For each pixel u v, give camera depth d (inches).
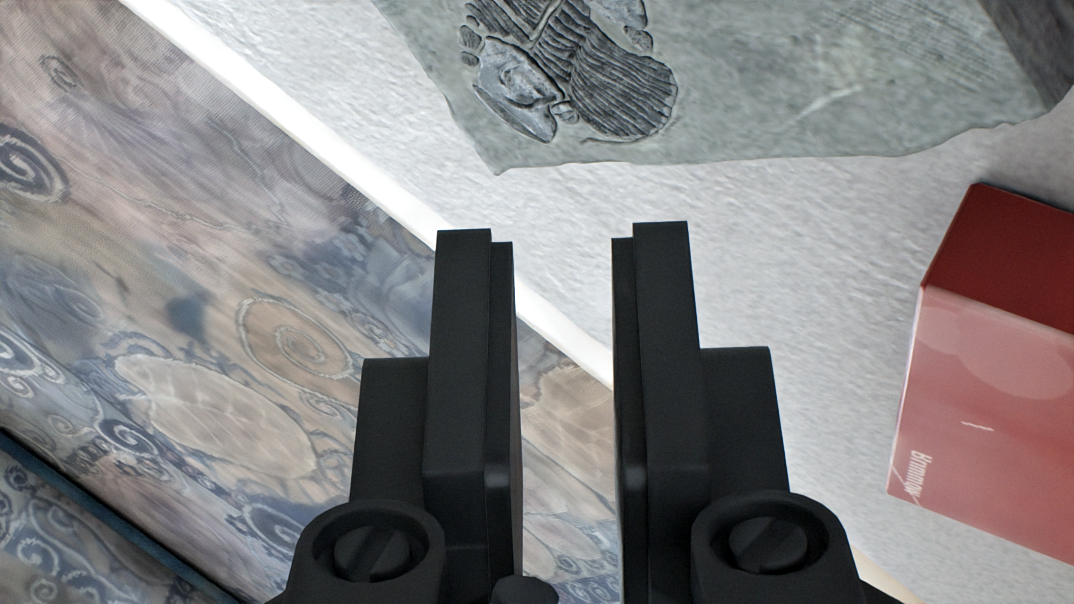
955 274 12.34
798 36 10.52
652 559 7.40
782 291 14.58
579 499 41.93
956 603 17.03
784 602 6.86
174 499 51.75
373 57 14.63
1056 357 12.26
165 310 44.11
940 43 10.10
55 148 40.05
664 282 8.09
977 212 12.50
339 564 7.21
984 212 12.49
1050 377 12.44
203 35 15.58
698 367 7.67
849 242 13.76
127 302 44.55
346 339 41.48
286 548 50.87
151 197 40.00
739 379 8.13
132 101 37.26
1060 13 10.11
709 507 7.24
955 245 12.42
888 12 10.09
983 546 16.10
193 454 49.14
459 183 15.43
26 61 37.95
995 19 9.85
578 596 45.38
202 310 43.36
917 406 13.37
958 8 9.85
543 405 39.68
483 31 11.75
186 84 36.47
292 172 37.14
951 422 13.33
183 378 46.34
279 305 41.56
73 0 36.07
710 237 14.47
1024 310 12.18
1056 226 12.39
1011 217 12.46
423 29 12.01
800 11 10.36
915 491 14.23
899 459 13.99
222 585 55.39
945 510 14.24
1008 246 12.38
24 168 41.41
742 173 13.70
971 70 10.15
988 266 12.34
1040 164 12.27
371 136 15.48
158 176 39.10
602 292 15.72
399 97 14.89
